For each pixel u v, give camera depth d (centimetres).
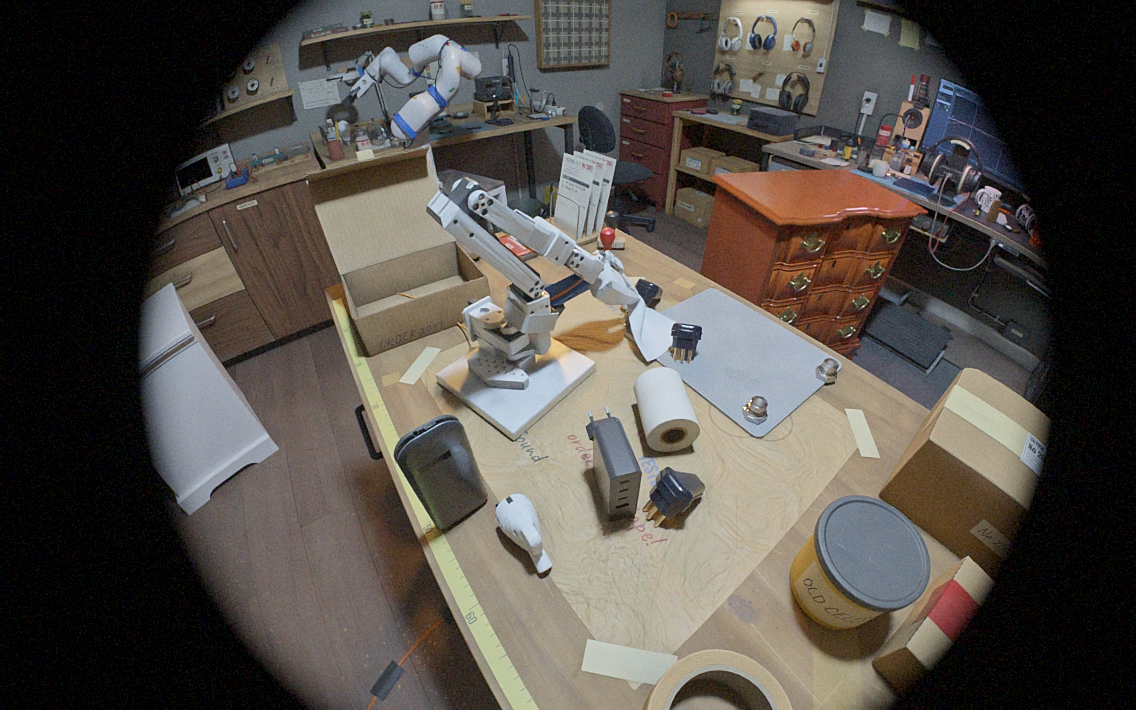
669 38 282.2
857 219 133.4
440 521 36.4
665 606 33.1
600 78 275.6
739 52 242.6
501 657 29.9
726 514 39.5
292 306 179.4
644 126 285.8
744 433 47.1
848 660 28.9
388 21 168.2
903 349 182.3
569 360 54.4
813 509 39.7
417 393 51.8
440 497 34.6
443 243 68.8
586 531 38.2
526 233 40.2
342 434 150.5
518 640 31.0
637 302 59.6
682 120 266.0
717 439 46.5
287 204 156.3
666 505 37.2
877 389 52.5
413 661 94.9
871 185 150.3
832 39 195.2
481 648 30.4
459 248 68.7
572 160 80.7
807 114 229.7
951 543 34.8
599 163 78.3
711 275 170.5
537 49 236.7
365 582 109.7
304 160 163.7
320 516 124.6
